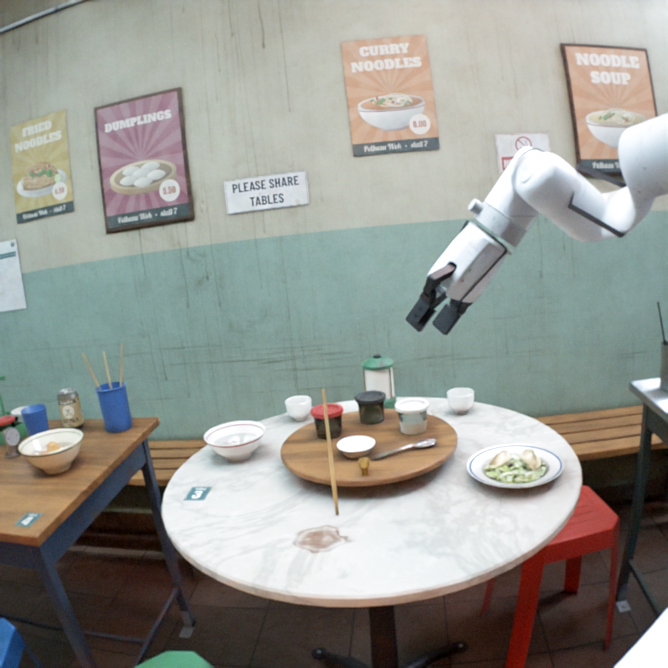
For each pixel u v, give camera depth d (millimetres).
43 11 1854
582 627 1460
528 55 1746
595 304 1929
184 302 2098
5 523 994
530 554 794
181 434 2231
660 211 1815
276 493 1076
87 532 2378
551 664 1339
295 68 1852
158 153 1963
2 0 1869
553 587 1692
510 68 1767
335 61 1832
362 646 1570
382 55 1805
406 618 1677
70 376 2231
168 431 2234
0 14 1886
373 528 915
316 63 1841
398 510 963
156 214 2018
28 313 2187
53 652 1543
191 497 1086
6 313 2201
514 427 1248
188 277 2074
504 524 867
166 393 2195
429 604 1731
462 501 963
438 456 1050
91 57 1906
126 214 2030
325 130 1896
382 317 2030
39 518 1018
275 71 1862
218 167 1966
